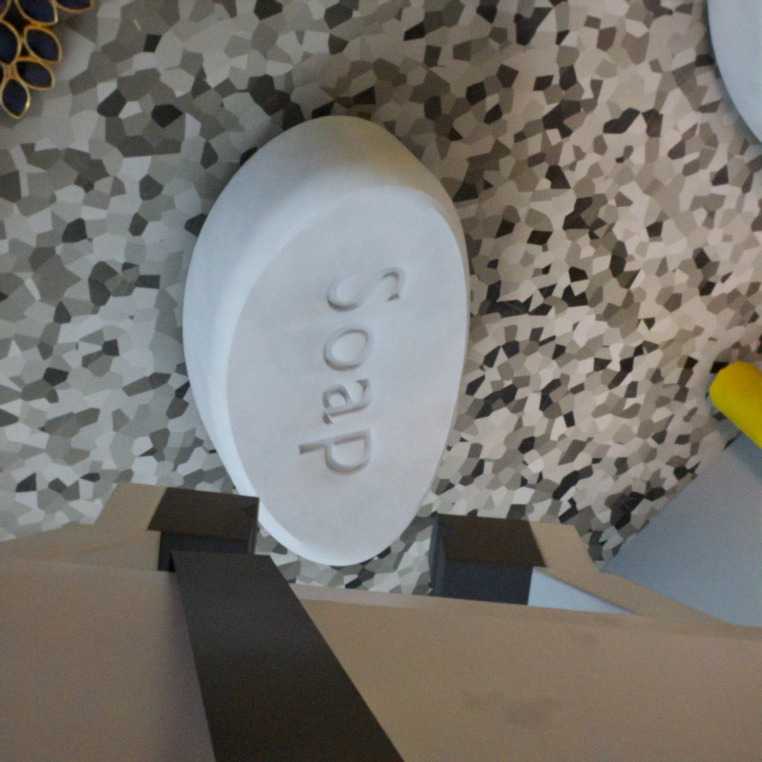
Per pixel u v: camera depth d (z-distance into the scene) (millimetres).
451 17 249
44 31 214
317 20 238
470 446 312
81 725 65
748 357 335
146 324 258
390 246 235
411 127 258
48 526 276
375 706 71
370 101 252
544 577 121
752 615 323
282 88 243
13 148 229
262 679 58
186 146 241
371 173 221
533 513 334
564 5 257
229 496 134
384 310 246
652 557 349
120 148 236
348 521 266
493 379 304
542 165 276
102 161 236
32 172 232
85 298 250
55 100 227
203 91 237
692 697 76
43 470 267
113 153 236
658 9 267
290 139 231
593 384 318
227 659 61
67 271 245
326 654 63
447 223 236
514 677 76
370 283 241
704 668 80
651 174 289
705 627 88
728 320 325
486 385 304
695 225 303
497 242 282
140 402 268
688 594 337
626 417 329
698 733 72
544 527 135
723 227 307
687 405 336
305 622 70
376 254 235
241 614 71
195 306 246
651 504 351
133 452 274
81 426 265
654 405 331
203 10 229
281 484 258
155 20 226
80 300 250
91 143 234
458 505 322
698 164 293
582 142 277
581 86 269
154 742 65
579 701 74
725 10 260
